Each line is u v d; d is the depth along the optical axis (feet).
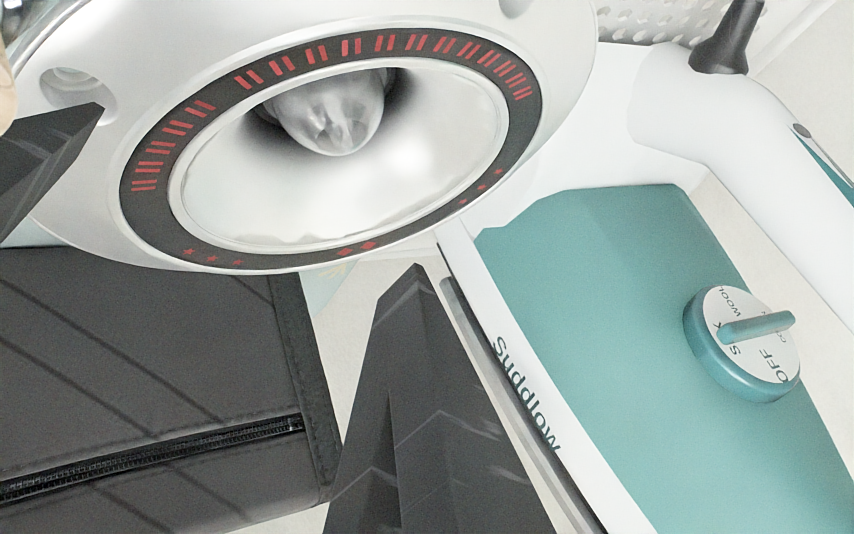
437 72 0.397
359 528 0.309
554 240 0.964
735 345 0.877
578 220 0.977
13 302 0.716
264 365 0.811
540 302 0.959
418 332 0.338
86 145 0.348
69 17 0.309
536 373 0.970
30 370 0.691
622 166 1.026
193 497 0.706
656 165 1.067
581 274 0.935
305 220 0.489
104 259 0.785
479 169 0.491
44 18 0.313
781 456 0.833
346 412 1.298
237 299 0.836
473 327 1.059
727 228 1.819
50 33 0.312
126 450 0.703
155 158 0.362
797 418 0.886
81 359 0.717
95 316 0.745
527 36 0.394
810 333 1.657
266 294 0.861
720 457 0.831
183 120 0.346
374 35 0.344
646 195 1.070
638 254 0.969
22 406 0.675
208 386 0.766
